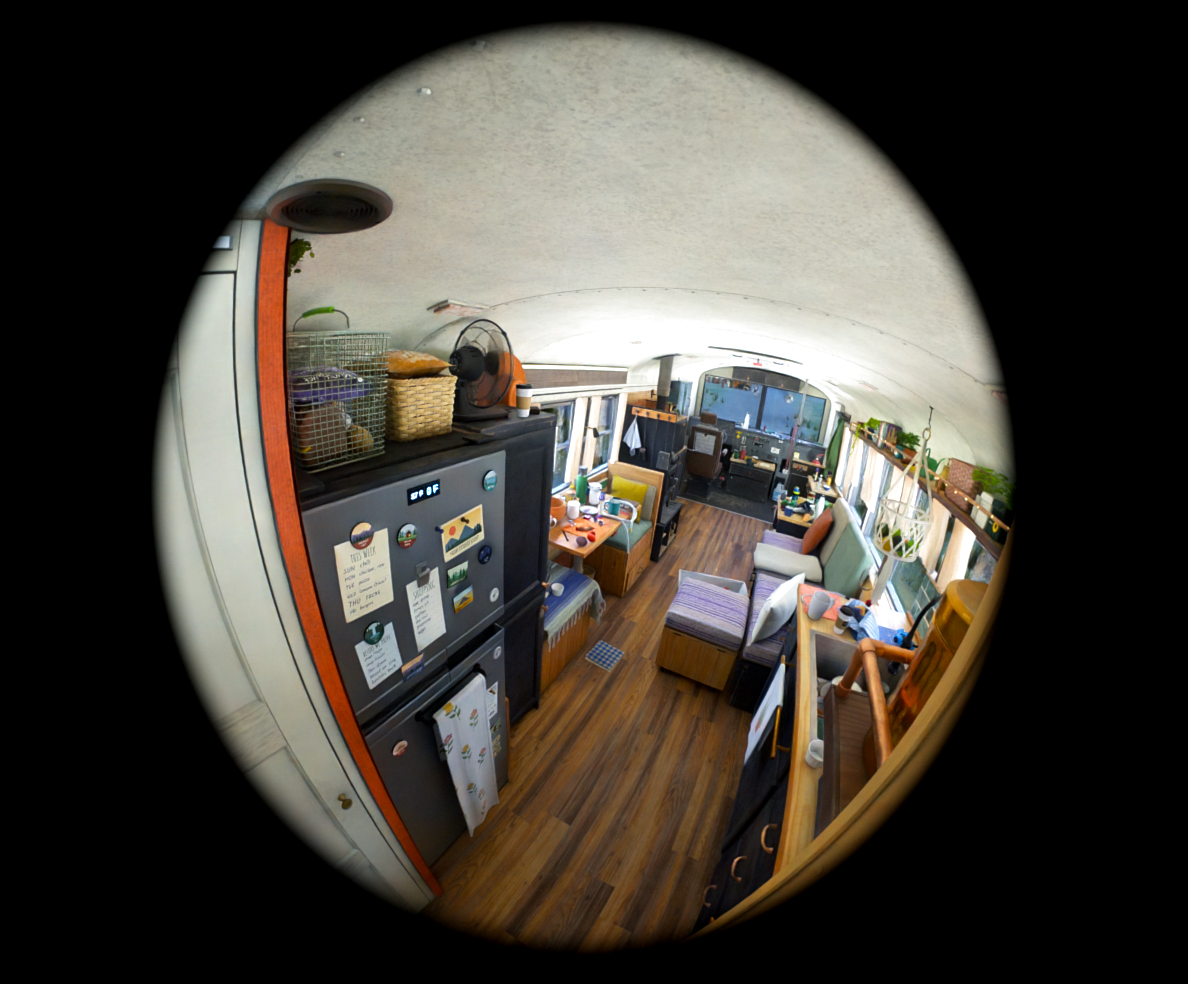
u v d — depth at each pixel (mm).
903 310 427
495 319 1261
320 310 630
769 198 279
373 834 644
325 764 523
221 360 305
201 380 288
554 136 238
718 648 2027
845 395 3349
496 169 298
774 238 375
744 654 1932
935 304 337
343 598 617
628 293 942
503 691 1242
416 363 877
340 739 556
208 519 326
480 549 969
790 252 403
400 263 598
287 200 258
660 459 3309
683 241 473
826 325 786
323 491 565
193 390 281
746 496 5681
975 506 869
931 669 177
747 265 518
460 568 906
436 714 866
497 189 346
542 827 1310
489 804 1226
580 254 609
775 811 792
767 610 1831
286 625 448
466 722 973
